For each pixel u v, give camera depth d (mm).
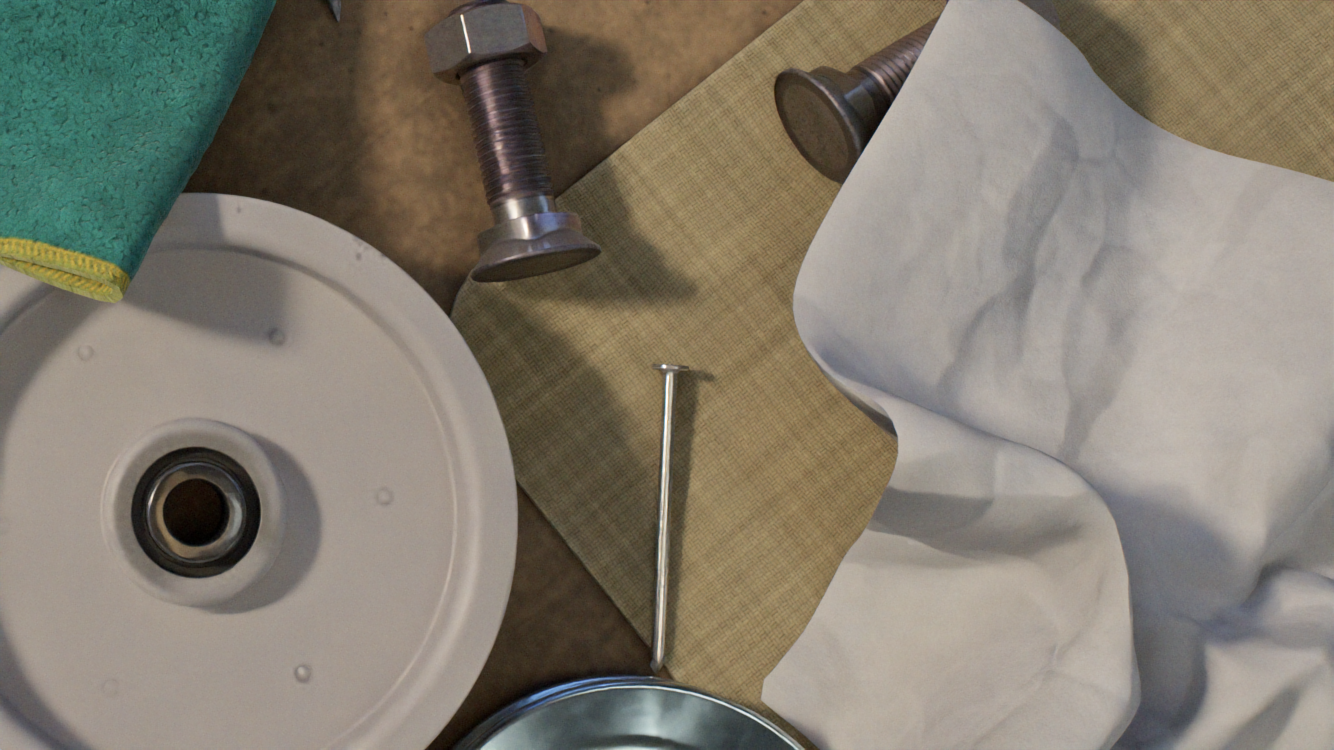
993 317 441
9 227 409
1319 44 457
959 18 427
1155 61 456
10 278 416
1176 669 405
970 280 436
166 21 429
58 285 409
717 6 458
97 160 414
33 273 410
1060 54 433
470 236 450
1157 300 447
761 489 443
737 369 446
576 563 442
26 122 420
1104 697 383
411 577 423
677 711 426
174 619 421
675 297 447
